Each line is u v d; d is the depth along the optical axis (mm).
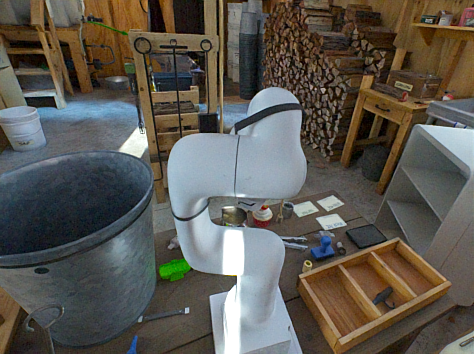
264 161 288
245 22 3816
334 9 2834
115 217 662
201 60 5030
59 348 516
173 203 320
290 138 306
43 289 391
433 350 1211
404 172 1587
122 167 597
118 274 459
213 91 1702
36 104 3516
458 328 1309
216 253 409
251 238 425
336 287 671
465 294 1323
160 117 1679
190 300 621
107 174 608
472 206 1059
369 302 600
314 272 658
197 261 401
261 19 3890
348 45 2739
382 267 698
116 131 2976
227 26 5531
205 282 664
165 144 1784
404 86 2193
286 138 304
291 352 528
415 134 1460
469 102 1852
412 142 1485
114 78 4513
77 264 388
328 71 2495
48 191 560
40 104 3527
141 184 589
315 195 1025
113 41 4830
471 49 2090
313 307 599
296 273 708
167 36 1421
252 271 416
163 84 3125
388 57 2331
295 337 553
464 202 1053
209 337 554
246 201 609
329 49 2596
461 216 1089
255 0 4095
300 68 2950
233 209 775
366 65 2641
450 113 1641
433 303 662
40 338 528
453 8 2165
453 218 1098
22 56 4060
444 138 1246
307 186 2301
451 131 1339
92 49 4757
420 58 2475
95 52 4798
